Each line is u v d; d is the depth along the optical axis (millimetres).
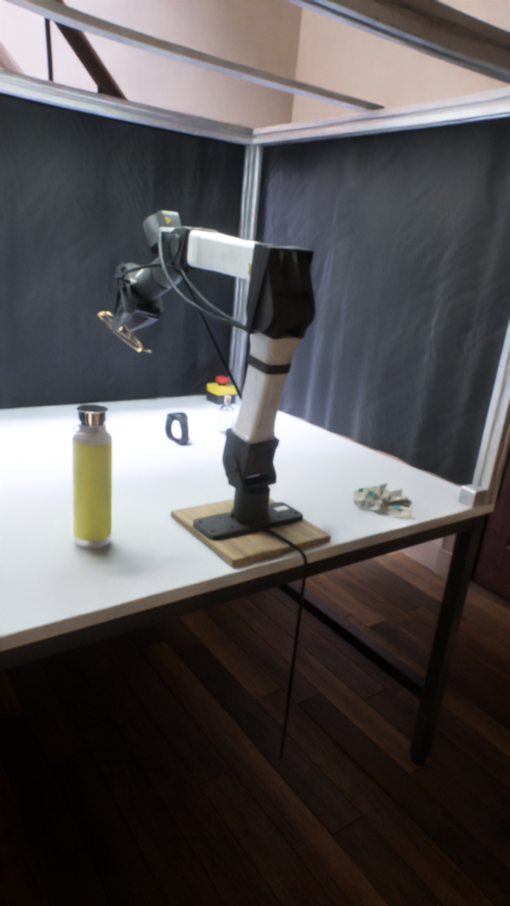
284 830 1355
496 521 2366
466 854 1346
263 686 1788
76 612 814
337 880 1262
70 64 2345
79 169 1589
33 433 1496
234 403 1950
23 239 1574
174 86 2583
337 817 1398
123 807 1374
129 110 1578
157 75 2531
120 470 1314
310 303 948
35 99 1468
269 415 1006
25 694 1676
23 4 1001
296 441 1626
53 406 1735
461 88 2205
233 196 1861
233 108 2758
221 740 1582
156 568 939
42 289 1638
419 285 1439
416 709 1755
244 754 1545
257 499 1044
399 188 1453
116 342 1806
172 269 1114
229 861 1278
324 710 1717
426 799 1466
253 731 1620
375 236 1530
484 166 1265
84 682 1740
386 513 1214
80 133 1564
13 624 779
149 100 2544
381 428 1588
